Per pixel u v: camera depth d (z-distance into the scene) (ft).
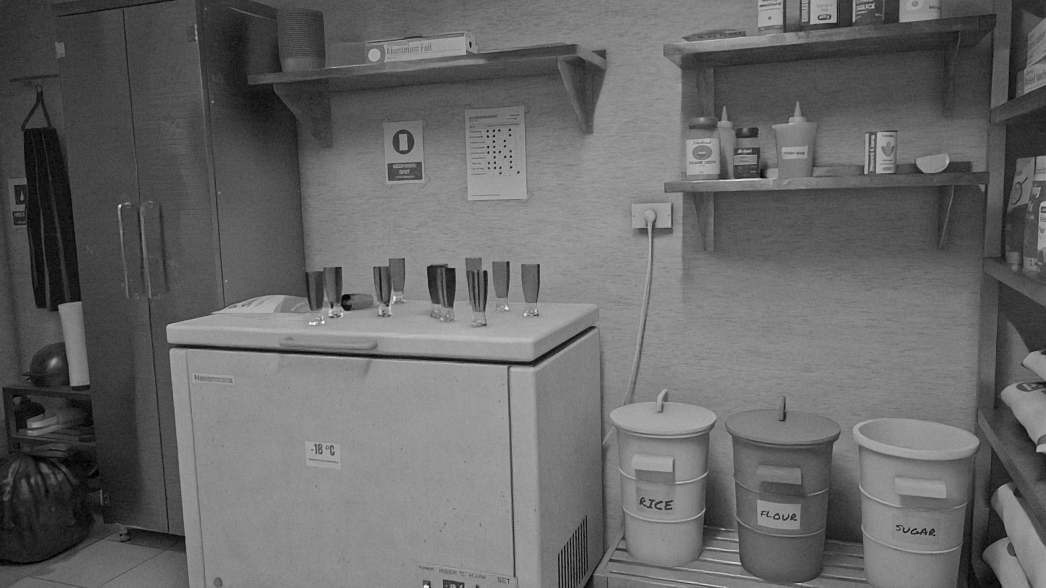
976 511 7.262
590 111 8.294
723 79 7.807
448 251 9.092
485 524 6.636
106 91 8.568
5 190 11.444
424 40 7.886
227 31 8.443
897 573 6.663
